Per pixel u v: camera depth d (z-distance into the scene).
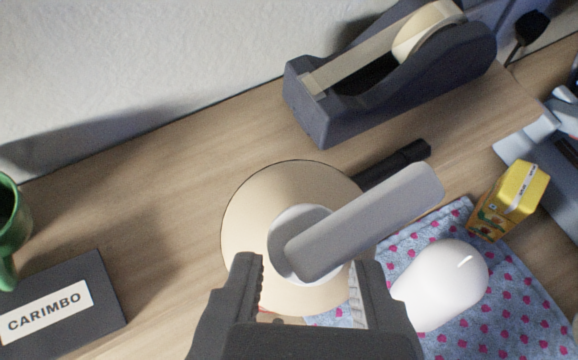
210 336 0.140
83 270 0.368
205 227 0.408
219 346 0.135
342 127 0.426
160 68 0.394
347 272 0.233
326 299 0.236
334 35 0.482
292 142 0.451
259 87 0.476
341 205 0.232
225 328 0.143
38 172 0.417
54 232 0.395
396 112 0.462
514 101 0.494
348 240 0.167
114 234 0.399
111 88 0.383
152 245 0.397
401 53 0.444
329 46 0.493
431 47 0.423
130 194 0.415
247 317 0.152
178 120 0.452
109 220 0.403
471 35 0.426
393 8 0.442
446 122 0.476
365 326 0.154
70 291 0.360
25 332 0.345
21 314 0.350
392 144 0.459
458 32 0.425
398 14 0.439
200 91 0.443
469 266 0.483
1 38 0.302
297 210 0.202
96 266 0.370
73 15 0.315
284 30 0.436
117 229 0.401
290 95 0.444
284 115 0.464
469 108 0.486
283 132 0.455
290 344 0.081
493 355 0.577
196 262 0.394
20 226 0.351
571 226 0.637
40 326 0.348
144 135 0.441
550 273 0.633
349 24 0.481
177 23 0.366
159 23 0.357
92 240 0.395
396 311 0.160
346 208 0.170
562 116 0.612
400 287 0.549
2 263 0.331
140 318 0.371
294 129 0.458
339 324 0.578
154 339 0.557
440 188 0.171
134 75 0.385
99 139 0.424
